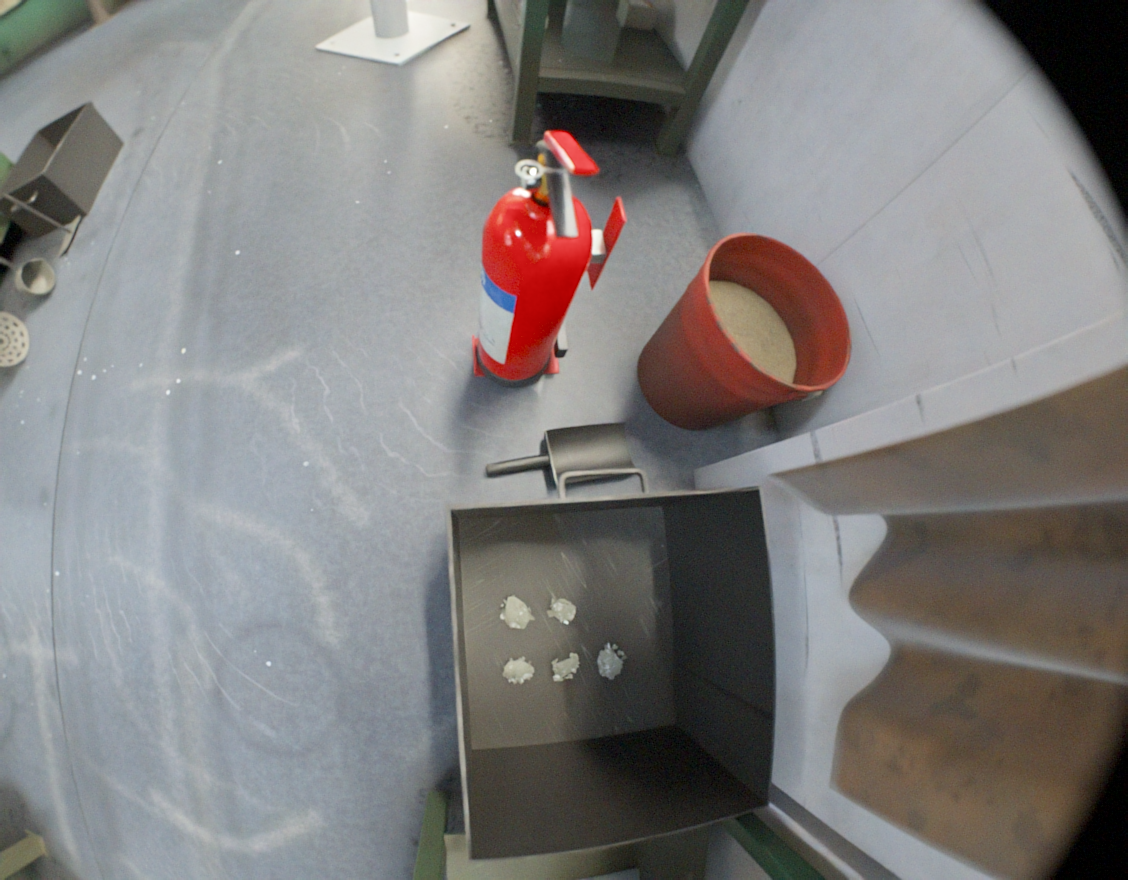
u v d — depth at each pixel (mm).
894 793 202
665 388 672
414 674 669
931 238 334
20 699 627
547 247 390
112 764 615
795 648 452
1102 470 71
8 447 736
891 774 212
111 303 802
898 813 191
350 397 754
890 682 274
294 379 761
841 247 504
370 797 627
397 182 852
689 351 559
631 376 766
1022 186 173
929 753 183
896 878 219
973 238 270
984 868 95
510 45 717
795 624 456
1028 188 167
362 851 605
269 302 793
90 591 682
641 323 787
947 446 157
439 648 677
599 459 732
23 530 700
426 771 638
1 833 537
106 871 555
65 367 772
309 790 626
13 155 991
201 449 736
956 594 195
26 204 690
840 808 317
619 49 721
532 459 702
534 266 409
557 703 658
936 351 372
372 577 697
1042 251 180
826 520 408
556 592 692
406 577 698
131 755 622
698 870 487
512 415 750
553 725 651
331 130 894
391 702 660
